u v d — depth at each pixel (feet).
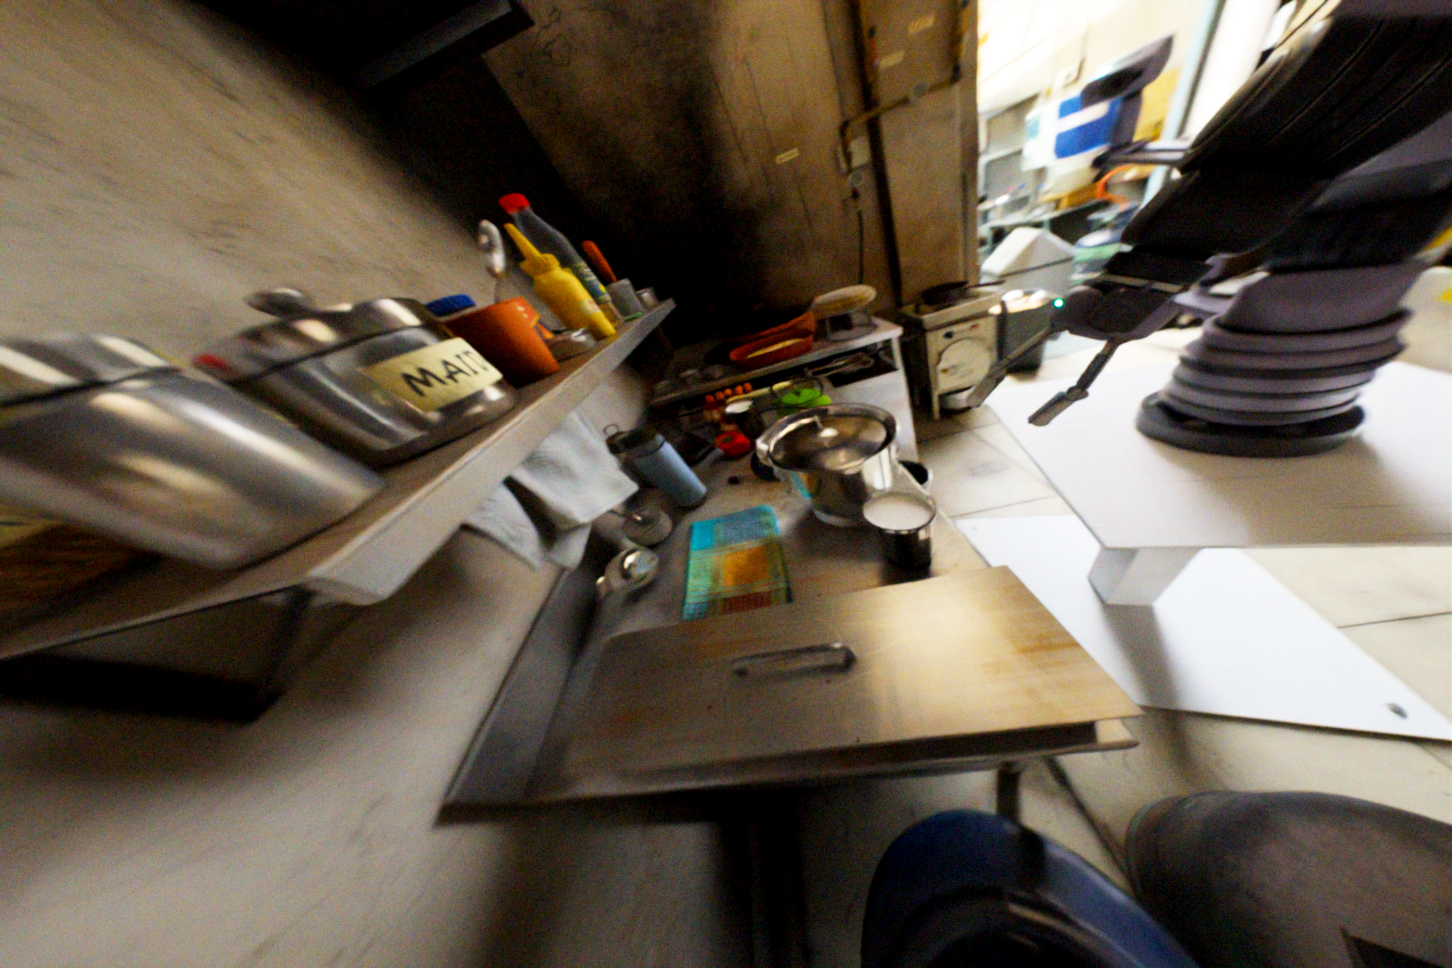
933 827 1.402
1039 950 1.046
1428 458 1.392
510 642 1.497
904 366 6.922
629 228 5.113
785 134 4.496
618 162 4.603
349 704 1.006
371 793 0.974
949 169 4.539
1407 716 2.147
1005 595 1.102
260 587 0.393
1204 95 4.752
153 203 1.068
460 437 0.742
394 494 0.538
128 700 0.720
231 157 1.306
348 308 0.598
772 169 4.731
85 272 0.903
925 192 4.695
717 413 3.069
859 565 1.637
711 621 1.351
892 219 4.913
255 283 1.214
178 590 0.468
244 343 0.542
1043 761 2.475
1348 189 1.067
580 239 4.349
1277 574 2.962
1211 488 1.559
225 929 0.722
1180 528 1.457
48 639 0.462
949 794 2.480
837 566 1.670
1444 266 3.411
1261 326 1.396
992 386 0.914
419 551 0.484
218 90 1.360
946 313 4.975
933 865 1.278
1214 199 0.550
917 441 6.042
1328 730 2.215
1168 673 2.631
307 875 0.833
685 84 4.150
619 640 1.408
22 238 0.841
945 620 1.094
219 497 0.418
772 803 2.724
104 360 0.376
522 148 3.876
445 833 1.075
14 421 0.334
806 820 2.589
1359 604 2.655
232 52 1.467
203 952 0.694
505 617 1.522
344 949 0.836
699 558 1.942
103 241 0.950
